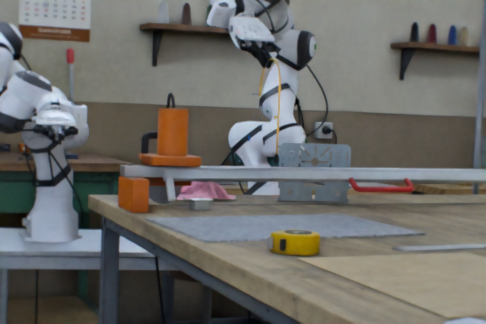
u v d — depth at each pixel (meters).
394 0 4.838
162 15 4.227
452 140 5.052
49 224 2.729
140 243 2.002
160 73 4.373
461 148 5.079
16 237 2.796
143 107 4.354
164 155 2.088
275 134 2.815
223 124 4.519
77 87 4.224
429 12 4.927
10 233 2.873
